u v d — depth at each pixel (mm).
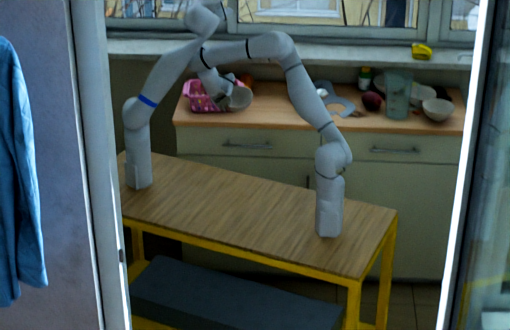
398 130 3395
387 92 3601
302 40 3745
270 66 3739
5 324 2323
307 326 3214
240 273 3883
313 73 3741
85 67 1970
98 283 2271
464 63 3566
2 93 1753
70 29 1916
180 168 3353
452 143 3418
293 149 3482
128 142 3141
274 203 3140
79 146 2035
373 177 3520
